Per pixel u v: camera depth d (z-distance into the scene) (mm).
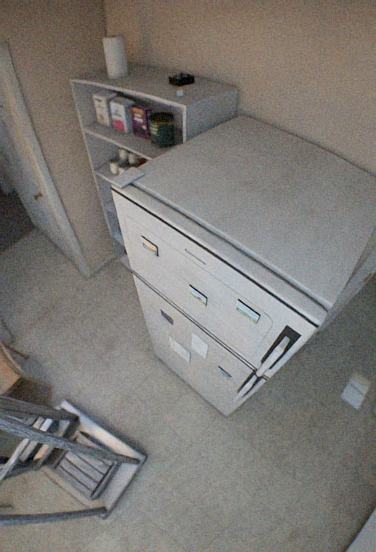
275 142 1033
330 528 1447
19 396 1852
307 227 757
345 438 1841
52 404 2025
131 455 1691
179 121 1495
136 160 1815
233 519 1563
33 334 2366
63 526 1491
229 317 885
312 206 810
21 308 2516
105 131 1544
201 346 1254
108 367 2215
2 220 3243
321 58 781
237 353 1028
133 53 1340
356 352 2245
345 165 962
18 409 880
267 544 1434
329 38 699
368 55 650
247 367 1049
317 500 1592
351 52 686
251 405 2039
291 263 684
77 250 2370
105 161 1904
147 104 1560
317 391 2075
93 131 1554
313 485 1662
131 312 2500
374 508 1477
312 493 1627
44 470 1593
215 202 811
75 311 2504
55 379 2143
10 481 1642
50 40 1120
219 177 883
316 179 894
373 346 2267
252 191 843
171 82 1120
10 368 1731
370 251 1197
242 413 2006
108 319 2460
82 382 2138
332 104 889
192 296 965
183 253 828
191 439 1904
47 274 2742
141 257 1081
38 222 2945
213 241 729
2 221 3232
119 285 2661
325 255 700
